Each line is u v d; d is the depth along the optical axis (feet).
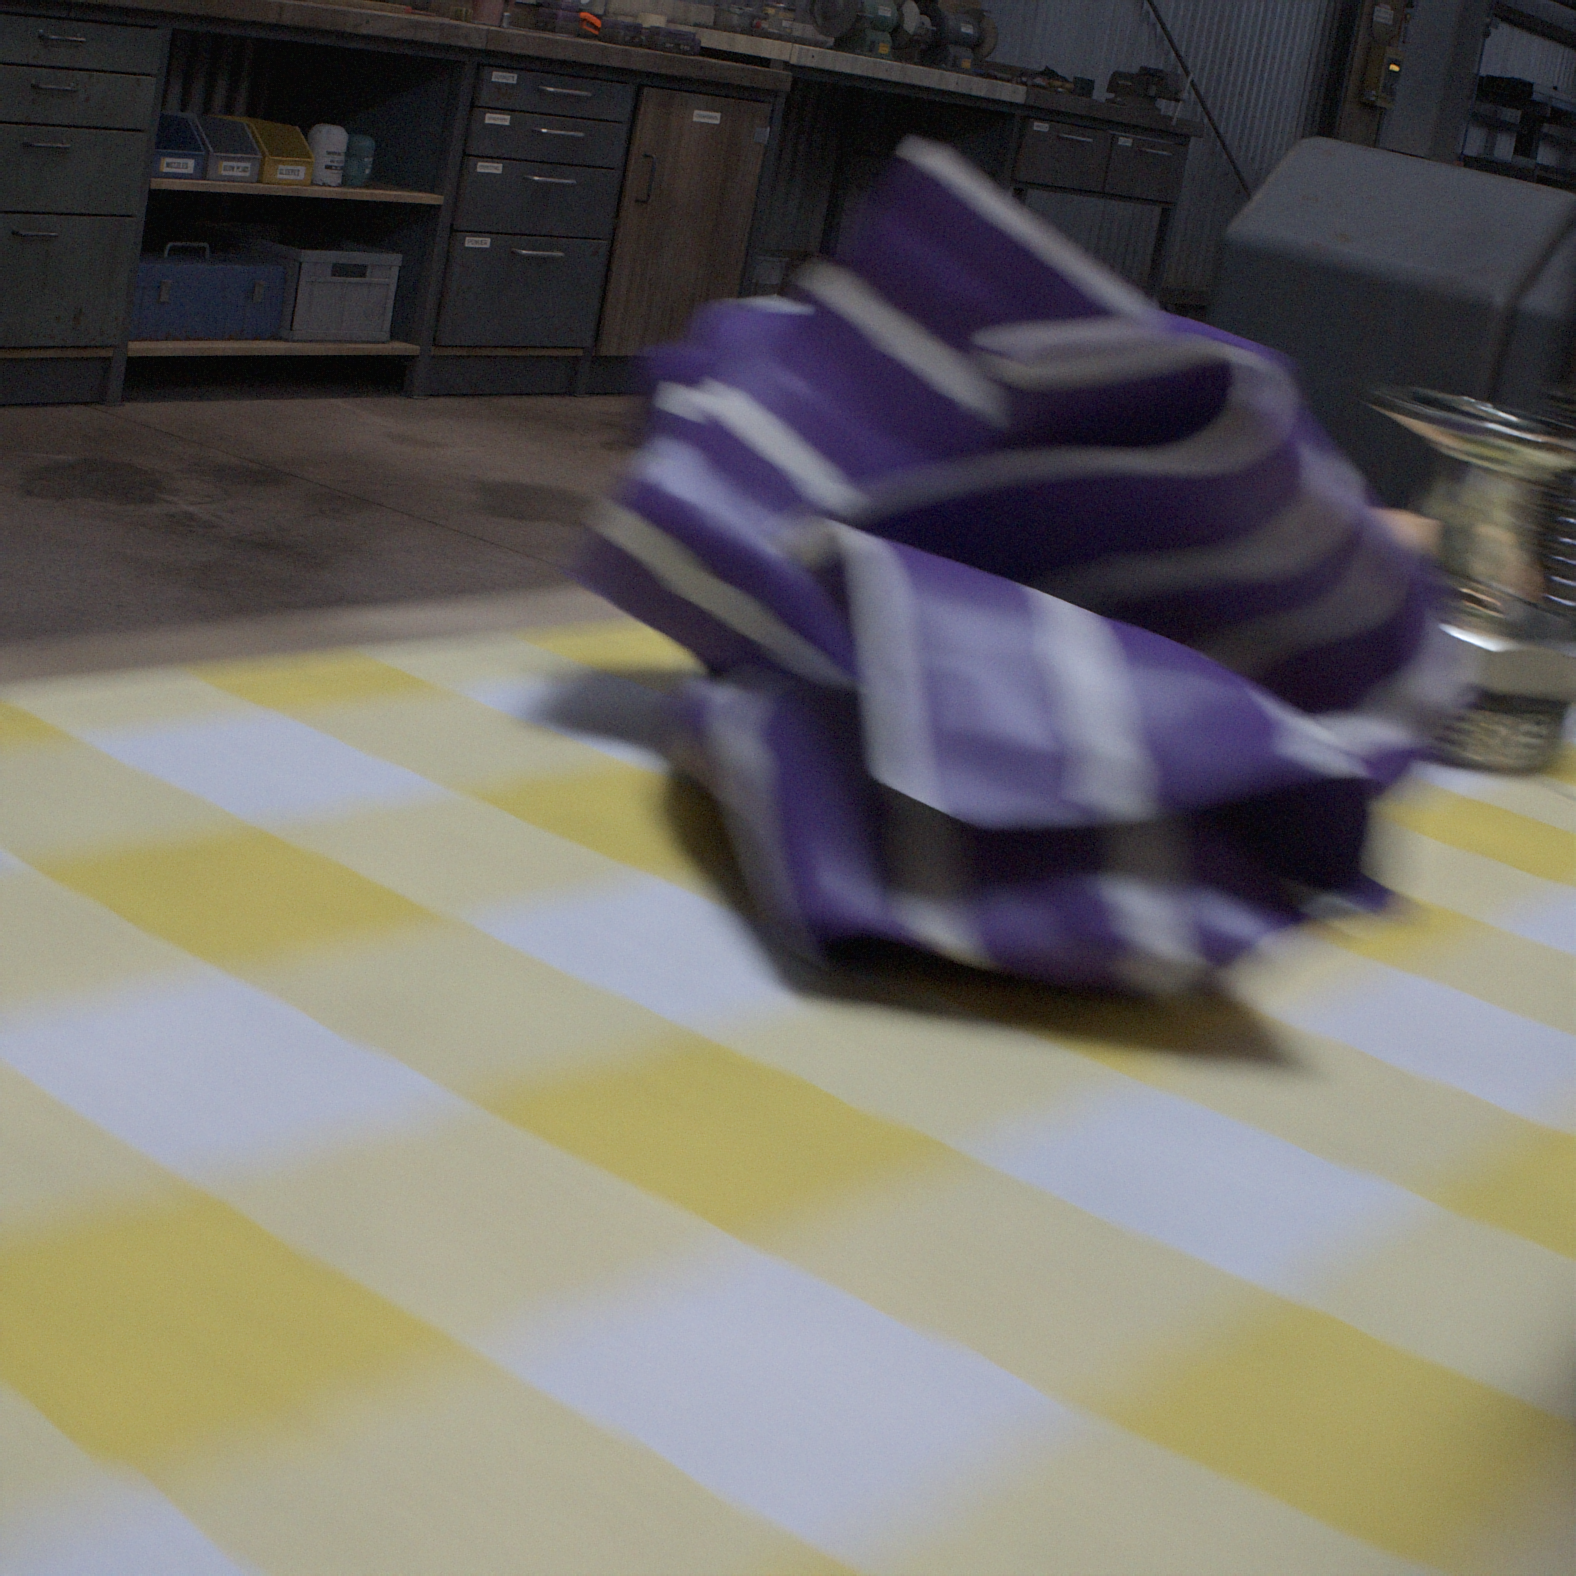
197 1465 0.613
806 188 27.970
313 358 21.828
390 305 20.191
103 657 1.295
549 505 17.252
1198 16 33.331
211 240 19.985
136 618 12.658
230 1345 0.672
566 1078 0.885
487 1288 0.730
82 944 0.918
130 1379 0.645
